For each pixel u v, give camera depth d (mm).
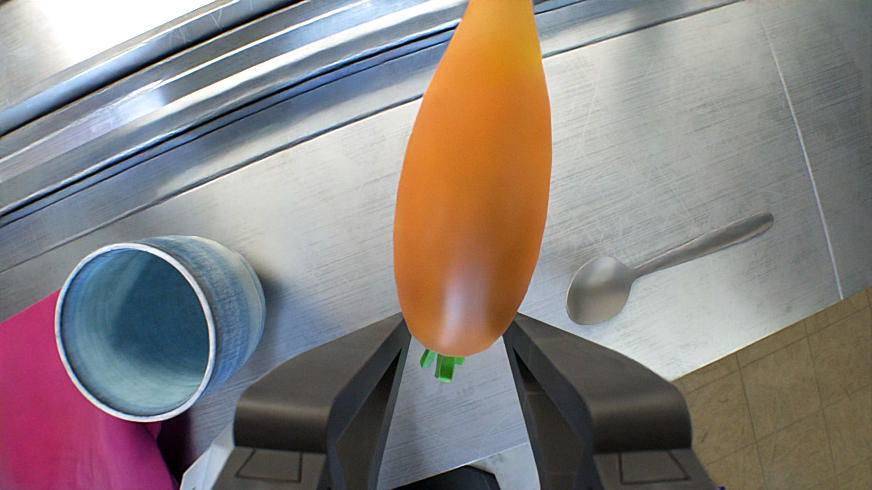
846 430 1212
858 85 253
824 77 252
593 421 64
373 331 113
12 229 237
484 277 92
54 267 240
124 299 196
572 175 249
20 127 206
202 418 247
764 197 254
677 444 63
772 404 1196
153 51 201
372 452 97
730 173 252
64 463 226
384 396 111
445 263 91
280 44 205
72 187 230
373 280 247
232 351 173
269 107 241
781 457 1206
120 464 214
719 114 250
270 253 244
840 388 1204
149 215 241
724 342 257
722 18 248
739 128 251
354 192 245
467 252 88
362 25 219
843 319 1193
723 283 255
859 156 255
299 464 64
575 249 251
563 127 247
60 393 232
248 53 202
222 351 165
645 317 254
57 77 194
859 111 254
